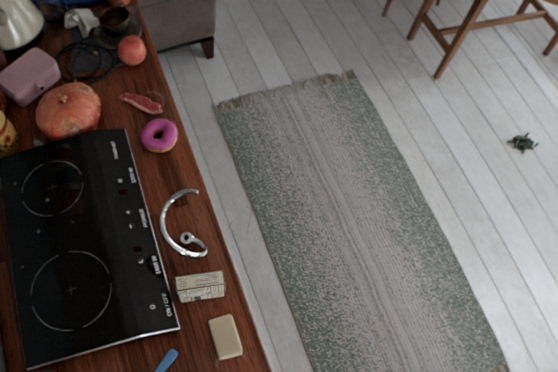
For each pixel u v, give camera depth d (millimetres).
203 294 984
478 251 1983
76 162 1090
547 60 2349
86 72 1274
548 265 1943
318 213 2075
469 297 1907
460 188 2093
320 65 2383
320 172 2148
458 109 2249
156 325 956
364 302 1924
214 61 2426
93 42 1309
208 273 949
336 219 2060
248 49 2445
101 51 1294
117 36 1284
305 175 2146
